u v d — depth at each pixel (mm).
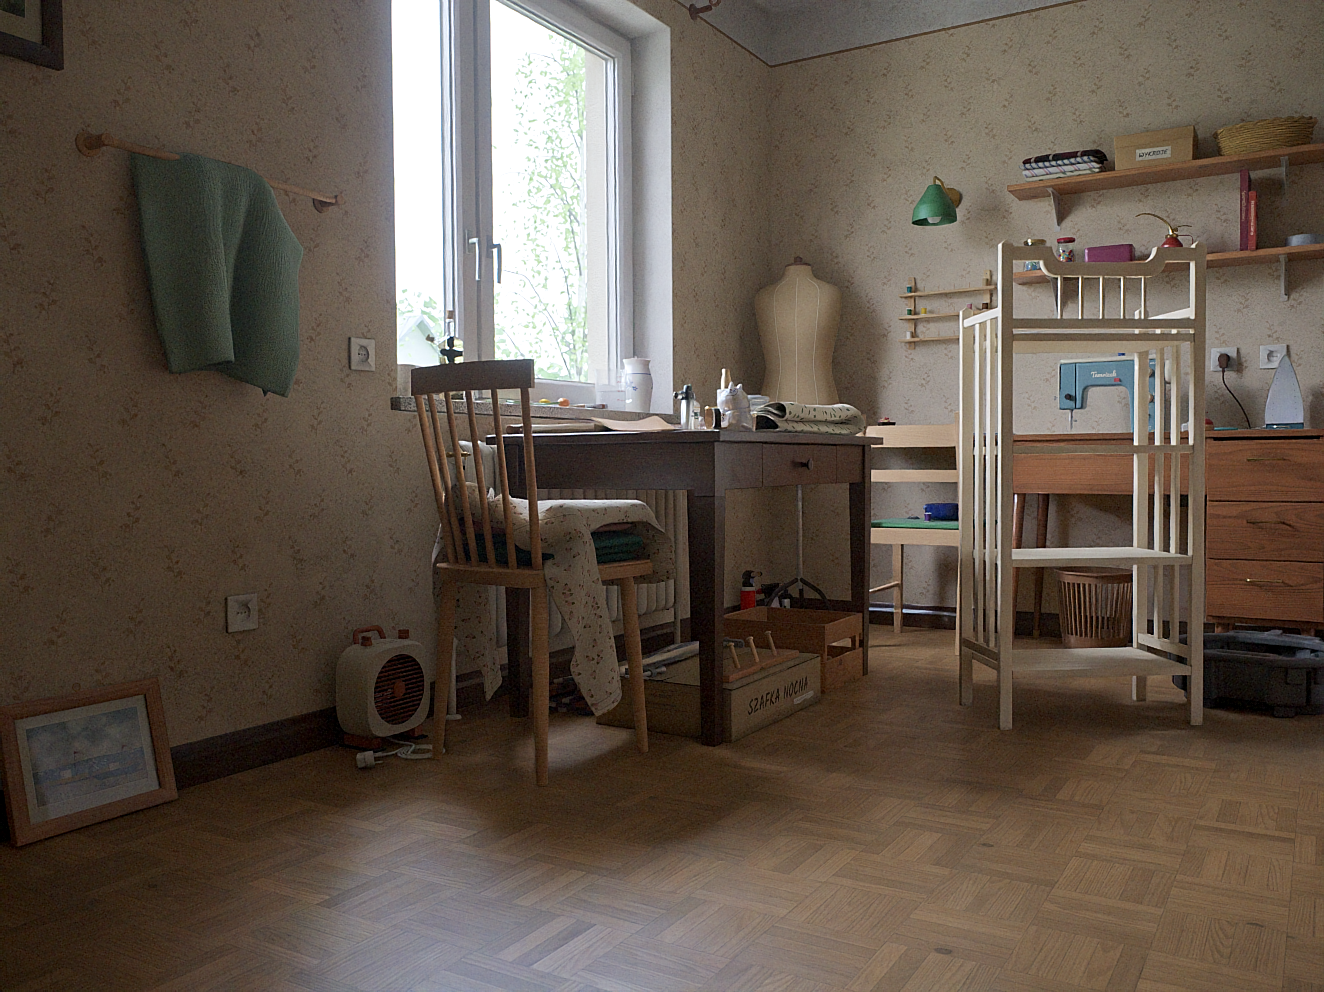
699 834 1997
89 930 1605
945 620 4375
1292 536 3317
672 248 4025
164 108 2267
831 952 1514
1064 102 4094
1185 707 2979
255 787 2310
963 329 2986
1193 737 2659
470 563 2494
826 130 4589
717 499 2587
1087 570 3932
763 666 2865
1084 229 4072
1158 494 2943
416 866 1849
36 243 2046
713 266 4294
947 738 2669
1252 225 3634
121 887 1768
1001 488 2728
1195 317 2749
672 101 4013
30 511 2042
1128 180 3894
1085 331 4082
